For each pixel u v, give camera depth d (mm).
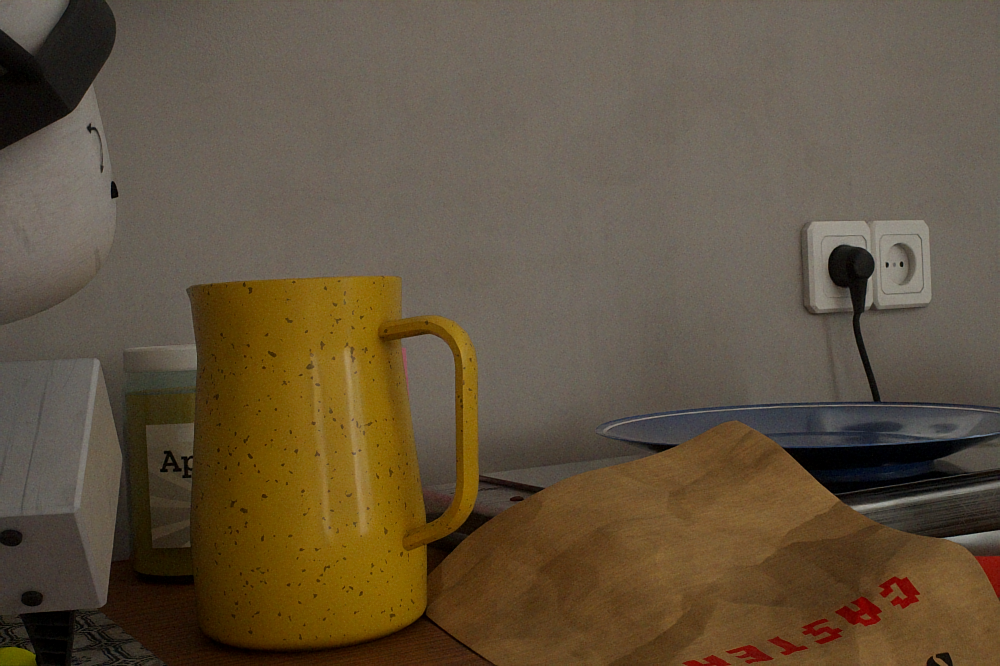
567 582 572
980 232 1221
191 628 605
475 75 948
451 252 937
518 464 965
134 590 699
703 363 1054
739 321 1073
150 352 708
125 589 703
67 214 307
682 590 554
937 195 1192
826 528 604
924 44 1184
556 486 654
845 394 1133
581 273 994
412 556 573
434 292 930
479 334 948
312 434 545
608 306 1007
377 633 556
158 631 603
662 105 1034
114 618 635
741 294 1074
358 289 557
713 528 599
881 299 1141
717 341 1061
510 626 556
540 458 974
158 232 830
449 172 937
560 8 986
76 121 299
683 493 633
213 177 849
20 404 376
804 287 1108
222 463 552
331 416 548
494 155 956
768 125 1090
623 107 1015
